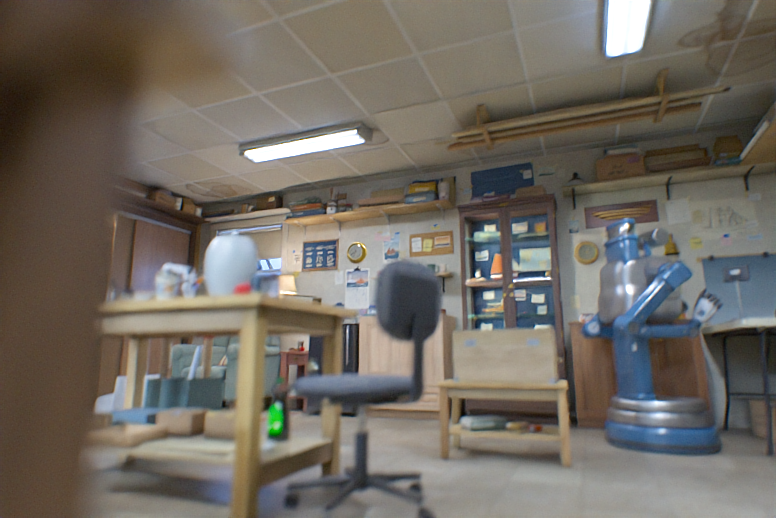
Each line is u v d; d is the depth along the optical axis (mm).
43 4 217
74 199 301
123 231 331
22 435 263
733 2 2592
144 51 335
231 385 4287
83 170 308
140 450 1884
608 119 3537
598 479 2170
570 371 4167
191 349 4680
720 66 3170
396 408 4217
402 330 1681
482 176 4793
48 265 283
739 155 3785
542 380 2537
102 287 314
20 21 222
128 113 343
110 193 325
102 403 308
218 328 1762
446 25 2769
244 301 1662
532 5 2611
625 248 3078
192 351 4682
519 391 2550
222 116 3823
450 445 2982
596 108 3393
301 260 5426
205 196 5760
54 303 285
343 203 5075
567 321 4249
